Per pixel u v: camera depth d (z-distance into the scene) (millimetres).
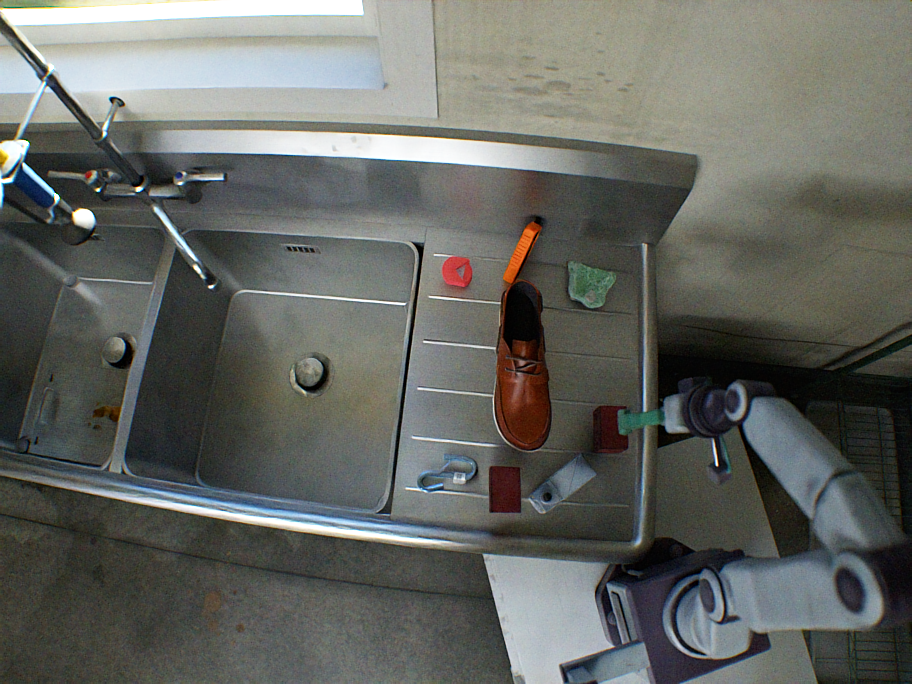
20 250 1296
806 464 490
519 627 991
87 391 1362
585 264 1099
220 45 869
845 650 1655
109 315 1450
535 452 1015
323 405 1367
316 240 1173
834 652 1655
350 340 1418
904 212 959
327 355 1406
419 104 876
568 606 1001
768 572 555
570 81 798
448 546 950
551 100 842
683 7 643
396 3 688
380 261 1238
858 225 1026
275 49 861
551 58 760
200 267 887
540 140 923
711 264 1269
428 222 1141
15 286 1297
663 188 938
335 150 949
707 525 1040
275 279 1384
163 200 1136
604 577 1002
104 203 1162
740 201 1020
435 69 800
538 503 949
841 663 1643
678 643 762
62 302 1465
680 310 1537
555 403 1042
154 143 961
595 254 1135
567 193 992
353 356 1405
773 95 755
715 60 715
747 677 947
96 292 1472
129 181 1070
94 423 1335
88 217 840
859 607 396
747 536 1031
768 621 557
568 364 1065
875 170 865
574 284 1089
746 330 1616
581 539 963
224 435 1346
